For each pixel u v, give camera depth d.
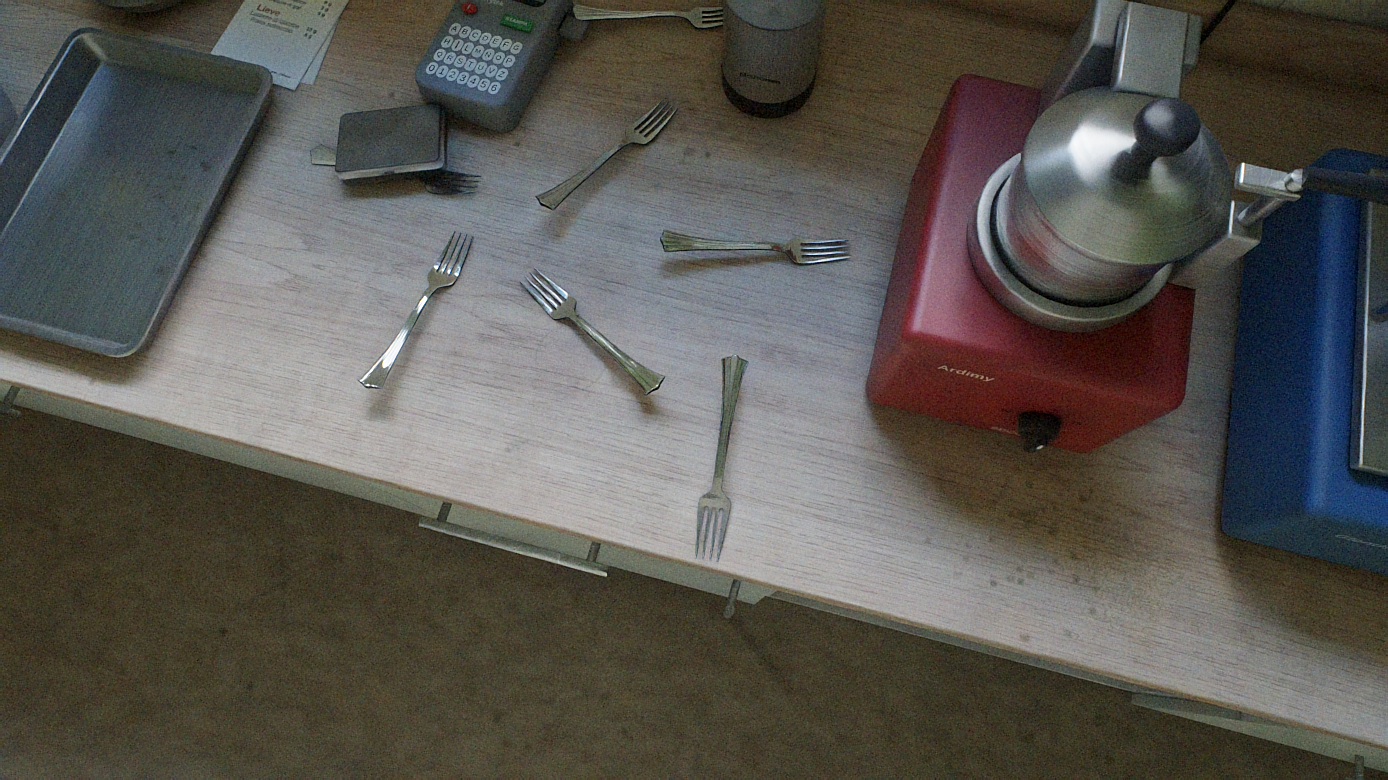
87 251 0.777
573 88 0.828
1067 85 0.563
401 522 1.581
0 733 1.474
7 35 0.852
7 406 0.982
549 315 0.753
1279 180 0.469
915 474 0.711
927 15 0.852
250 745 1.465
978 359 0.567
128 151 0.809
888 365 0.624
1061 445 0.686
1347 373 0.599
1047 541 0.694
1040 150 0.493
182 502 1.594
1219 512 0.700
